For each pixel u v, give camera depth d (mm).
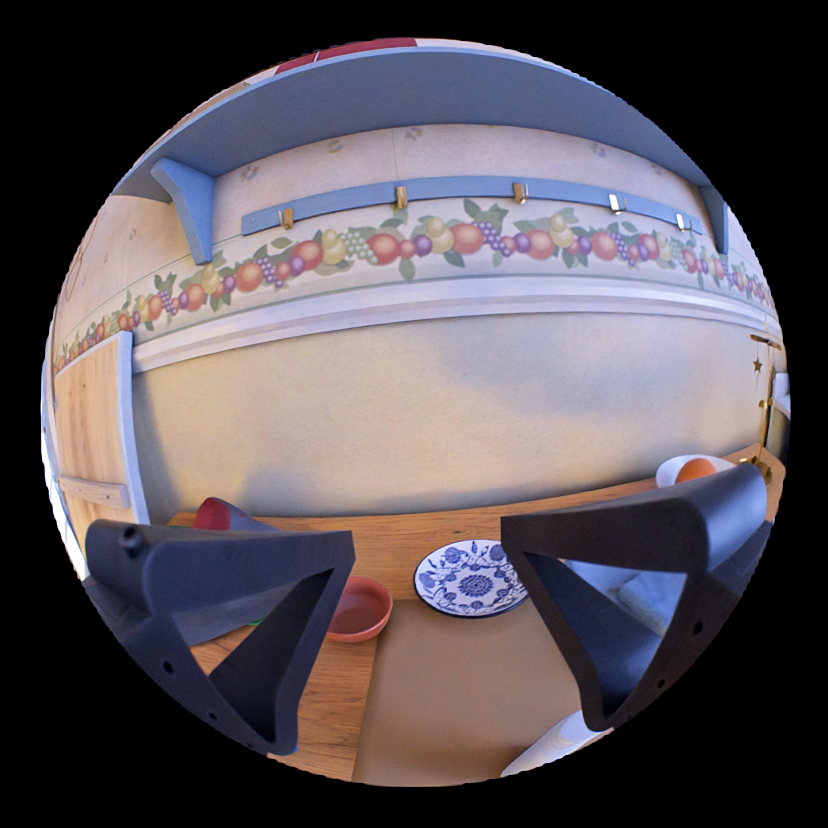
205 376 448
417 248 397
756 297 362
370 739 148
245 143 289
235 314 423
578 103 222
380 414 458
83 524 410
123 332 388
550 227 381
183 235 385
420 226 389
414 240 394
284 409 459
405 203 369
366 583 300
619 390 439
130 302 413
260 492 499
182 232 383
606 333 417
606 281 384
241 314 411
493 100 264
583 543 50
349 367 441
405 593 319
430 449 470
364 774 102
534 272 400
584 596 59
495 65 172
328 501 497
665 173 324
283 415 462
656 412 446
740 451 431
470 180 360
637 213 358
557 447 465
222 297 416
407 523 449
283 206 373
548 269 398
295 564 61
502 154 352
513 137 342
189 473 497
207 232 375
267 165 359
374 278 409
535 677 193
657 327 409
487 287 390
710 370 421
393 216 385
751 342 395
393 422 460
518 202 363
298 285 412
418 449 470
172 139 173
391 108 287
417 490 488
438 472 479
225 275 407
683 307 384
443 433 463
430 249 397
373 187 367
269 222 379
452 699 187
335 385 448
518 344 427
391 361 438
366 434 466
